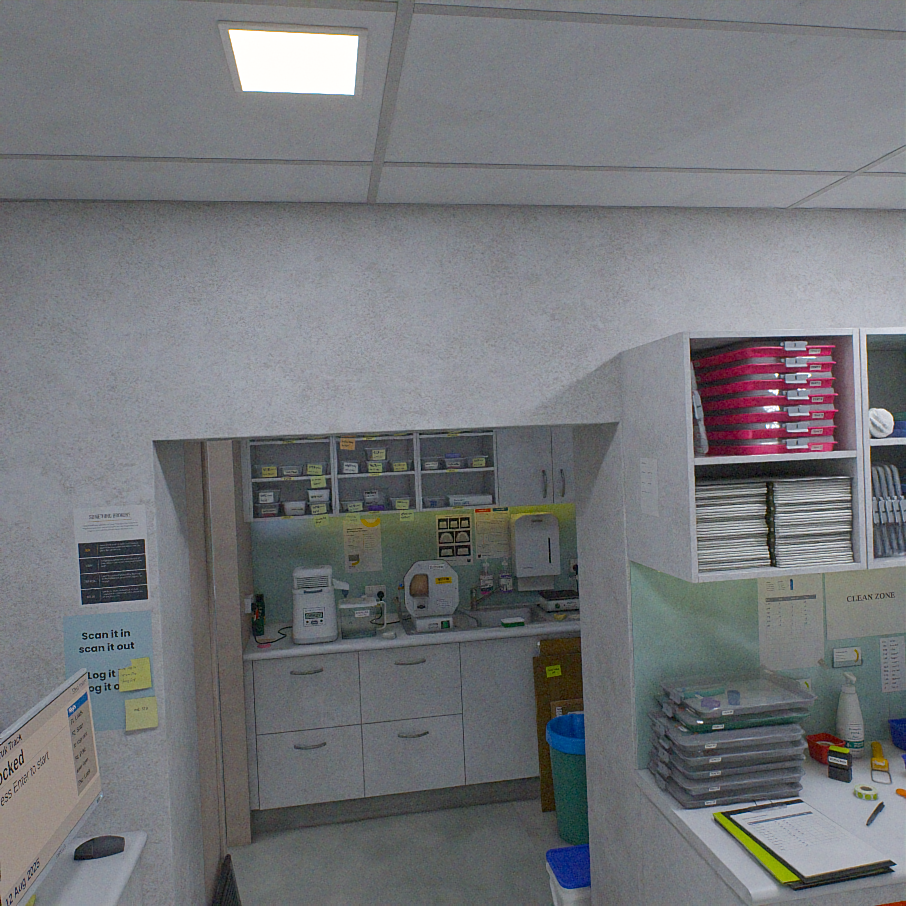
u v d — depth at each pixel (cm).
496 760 373.7
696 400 174.7
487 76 131.6
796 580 219.4
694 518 173.8
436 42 119.8
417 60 125.1
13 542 184.2
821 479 180.6
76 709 160.9
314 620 363.3
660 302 212.3
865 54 129.6
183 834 205.4
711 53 127.0
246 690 352.9
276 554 412.9
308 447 414.9
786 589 218.8
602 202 204.7
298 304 195.3
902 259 225.3
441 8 110.0
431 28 115.7
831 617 221.4
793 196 206.7
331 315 196.8
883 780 199.1
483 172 178.1
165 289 189.7
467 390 203.1
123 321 188.1
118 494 188.2
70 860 176.7
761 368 178.6
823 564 181.3
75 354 186.2
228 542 345.4
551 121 151.4
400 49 120.8
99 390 187.2
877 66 134.1
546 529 428.0
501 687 373.9
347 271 197.4
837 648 221.6
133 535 188.7
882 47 127.4
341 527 418.8
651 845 205.8
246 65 123.3
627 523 210.2
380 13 111.0
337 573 418.6
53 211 185.1
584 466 241.6
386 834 352.0
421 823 360.8
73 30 112.0
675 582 213.1
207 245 191.3
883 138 167.9
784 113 152.4
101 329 187.2
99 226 186.9
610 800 231.9
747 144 168.0
